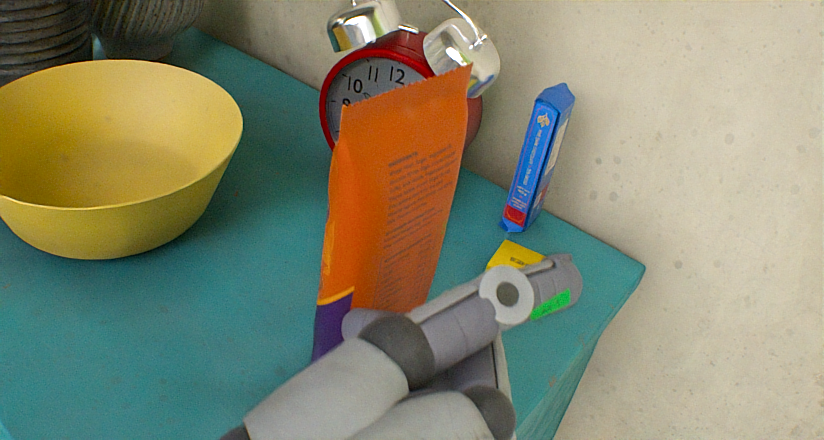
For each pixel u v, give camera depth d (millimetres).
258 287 461
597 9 511
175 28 648
